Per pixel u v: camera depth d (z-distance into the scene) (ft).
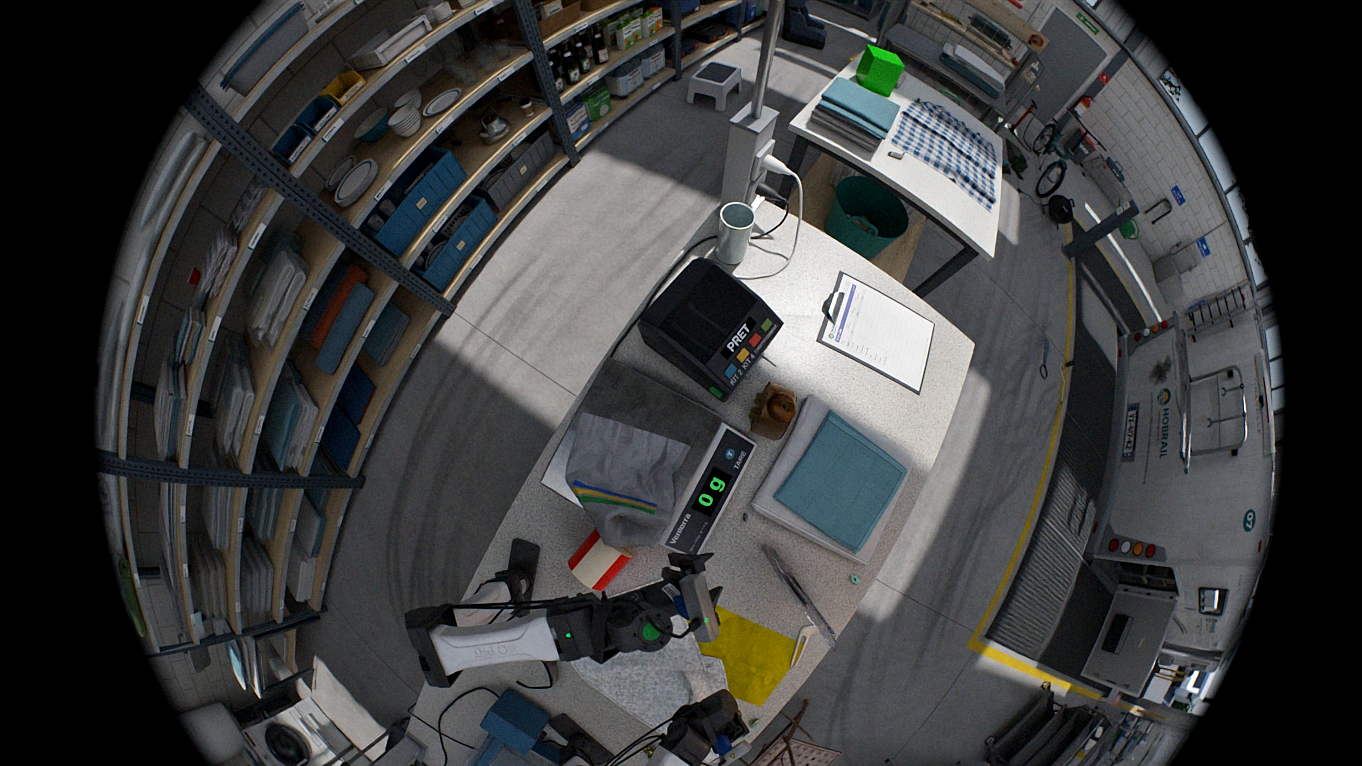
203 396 2.169
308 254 2.922
